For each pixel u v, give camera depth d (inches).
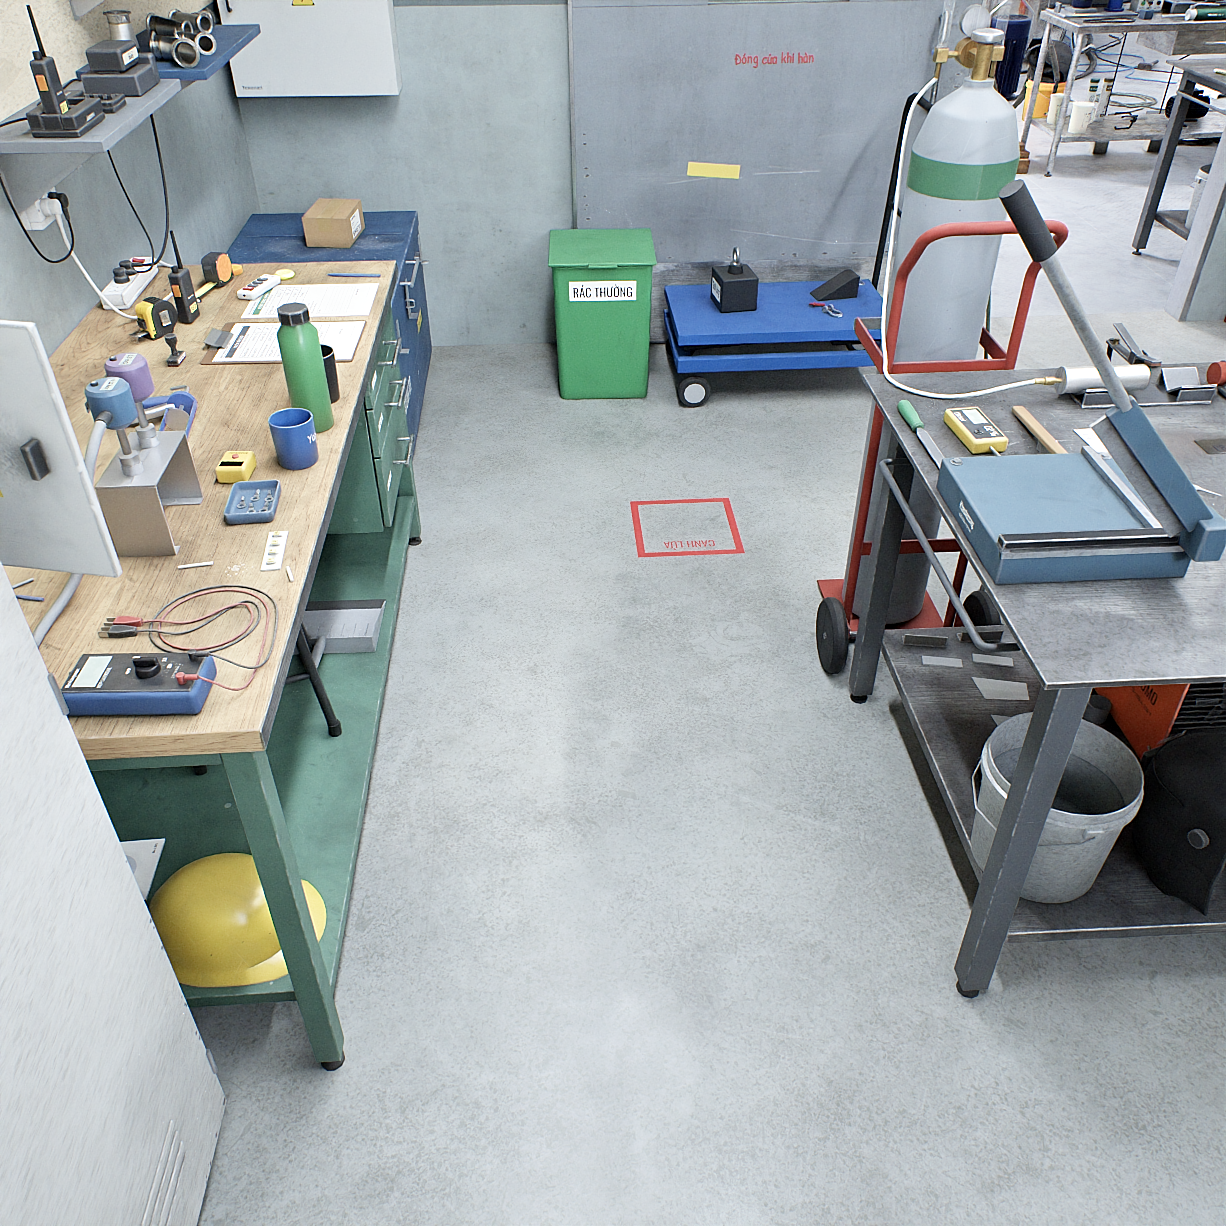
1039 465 72.05
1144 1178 69.67
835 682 108.68
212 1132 67.76
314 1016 71.57
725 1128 72.21
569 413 157.44
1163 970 81.86
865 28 150.86
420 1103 73.73
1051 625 61.86
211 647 59.92
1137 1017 78.73
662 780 97.86
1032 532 65.44
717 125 157.18
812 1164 70.32
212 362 90.68
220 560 67.02
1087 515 66.96
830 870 89.51
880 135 159.49
